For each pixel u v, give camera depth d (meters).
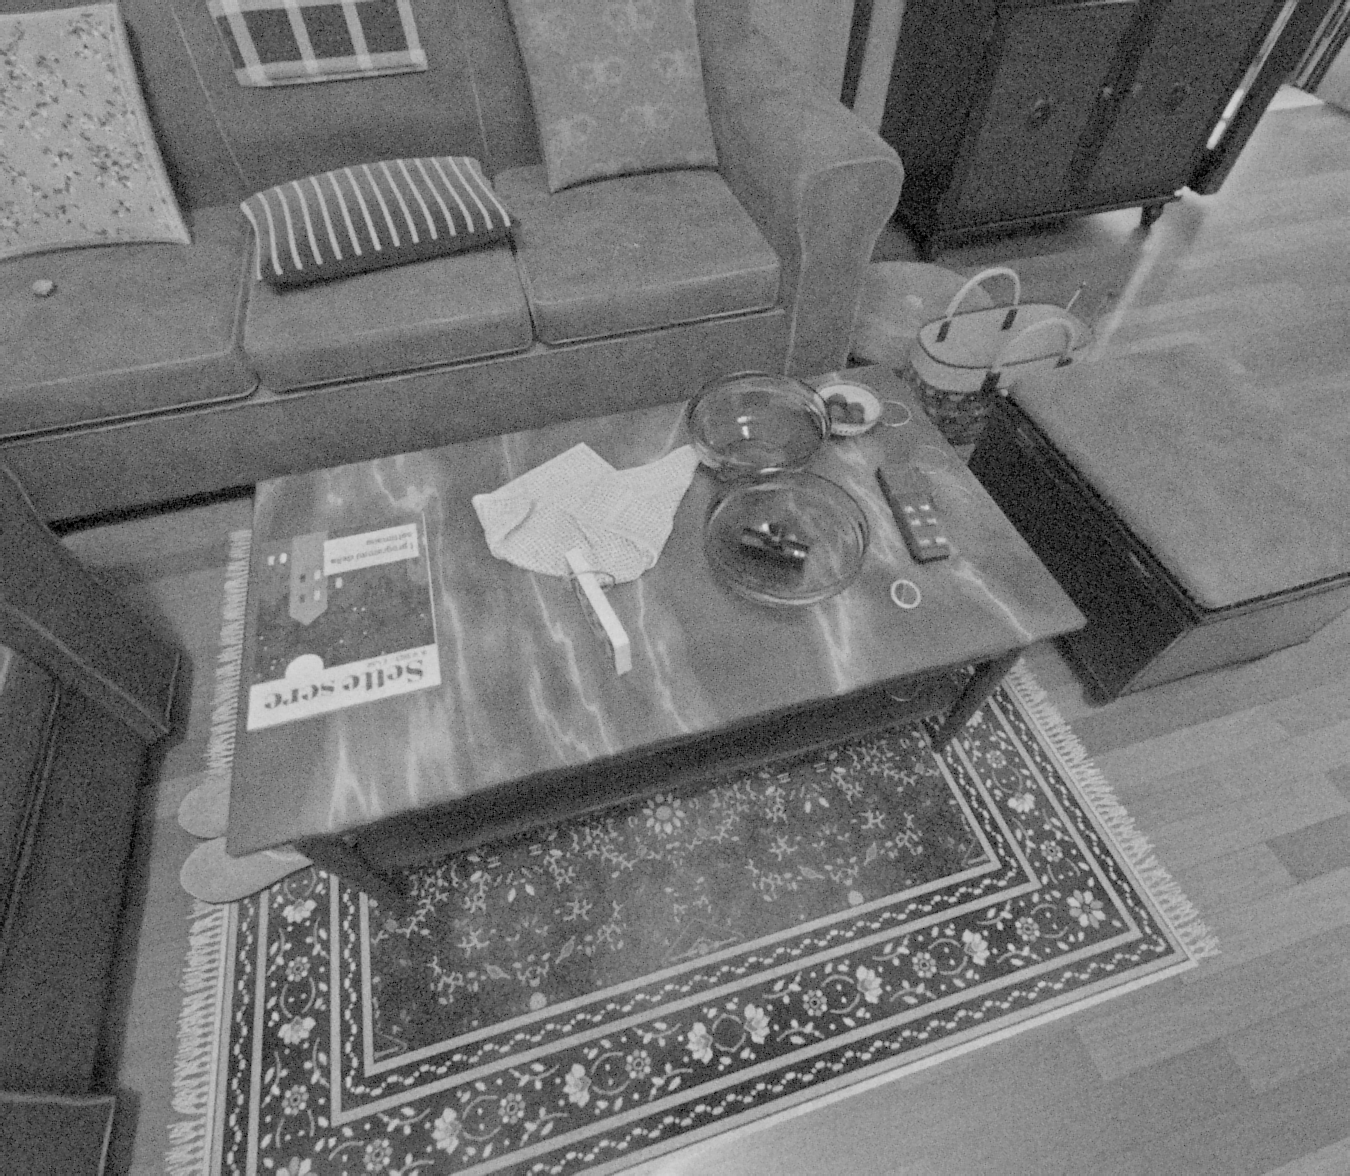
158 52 1.422
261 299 1.363
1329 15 2.903
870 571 0.919
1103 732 1.263
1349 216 2.389
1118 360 1.283
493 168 1.736
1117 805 1.183
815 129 1.380
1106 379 1.241
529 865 1.124
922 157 2.090
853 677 0.825
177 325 1.306
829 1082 0.954
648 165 1.621
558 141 1.544
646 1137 0.919
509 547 0.933
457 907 1.087
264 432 1.436
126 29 1.392
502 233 1.417
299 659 0.836
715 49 1.670
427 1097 0.945
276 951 1.052
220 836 1.139
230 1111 0.937
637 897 1.095
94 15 1.311
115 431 1.351
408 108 1.584
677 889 1.102
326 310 1.335
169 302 1.343
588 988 1.021
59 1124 0.791
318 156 1.610
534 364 1.493
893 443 1.065
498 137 1.682
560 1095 0.946
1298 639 1.235
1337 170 2.596
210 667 1.350
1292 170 2.597
